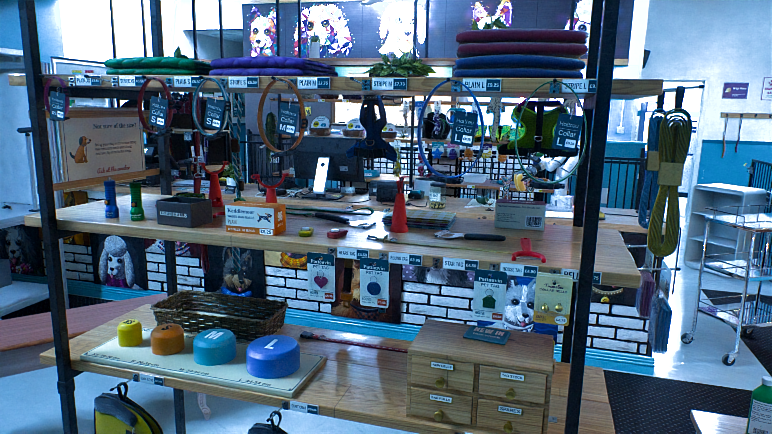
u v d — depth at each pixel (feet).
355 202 12.397
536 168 11.873
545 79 3.363
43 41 20.880
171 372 4.626
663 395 10.366
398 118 37.151
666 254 3.622
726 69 25.392
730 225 11.557
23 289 13.148
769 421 5.470
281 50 27.065
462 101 16.712
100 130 5.122
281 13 26.714
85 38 22.709
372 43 25.747
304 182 20.077
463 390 3.927
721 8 25.006
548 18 23.448
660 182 3.557
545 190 16.070
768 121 25.310
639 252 10.747
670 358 11.957
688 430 9.242
